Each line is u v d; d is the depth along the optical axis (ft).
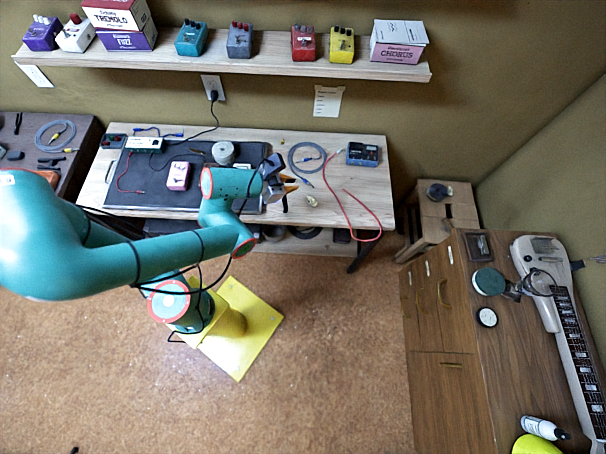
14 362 5.062
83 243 1.718
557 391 2.782
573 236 3.350
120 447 4.568
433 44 2.902
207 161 3.772
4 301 5.514
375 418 4.798
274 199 2.542
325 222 3.542
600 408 2.565
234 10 2.707
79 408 4.786
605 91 3.055
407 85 3.372
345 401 4.901
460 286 3.371
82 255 1.409
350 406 4.870
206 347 5.197
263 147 3.899
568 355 2.804
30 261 1.257
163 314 2.440
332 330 5.393
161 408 4.814
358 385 5.007
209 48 2.720
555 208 3.615
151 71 3.378
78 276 1.363
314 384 5.006
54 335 5.271
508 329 3.030
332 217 3.573
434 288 4.004
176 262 1.833
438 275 3.908
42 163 3.701
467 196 4.942
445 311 3.671
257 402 4.877
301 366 5.125
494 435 2.626
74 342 5.228
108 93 3.718
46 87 3.670
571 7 2.504
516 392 2.777
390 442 4.655
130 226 5.183
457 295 3.422
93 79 3.522
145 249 1.675
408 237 5.405
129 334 5.306
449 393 3.454
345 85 3.422
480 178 5.046
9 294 5.574
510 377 2.834
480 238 3.374
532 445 2.462
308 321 5.457
